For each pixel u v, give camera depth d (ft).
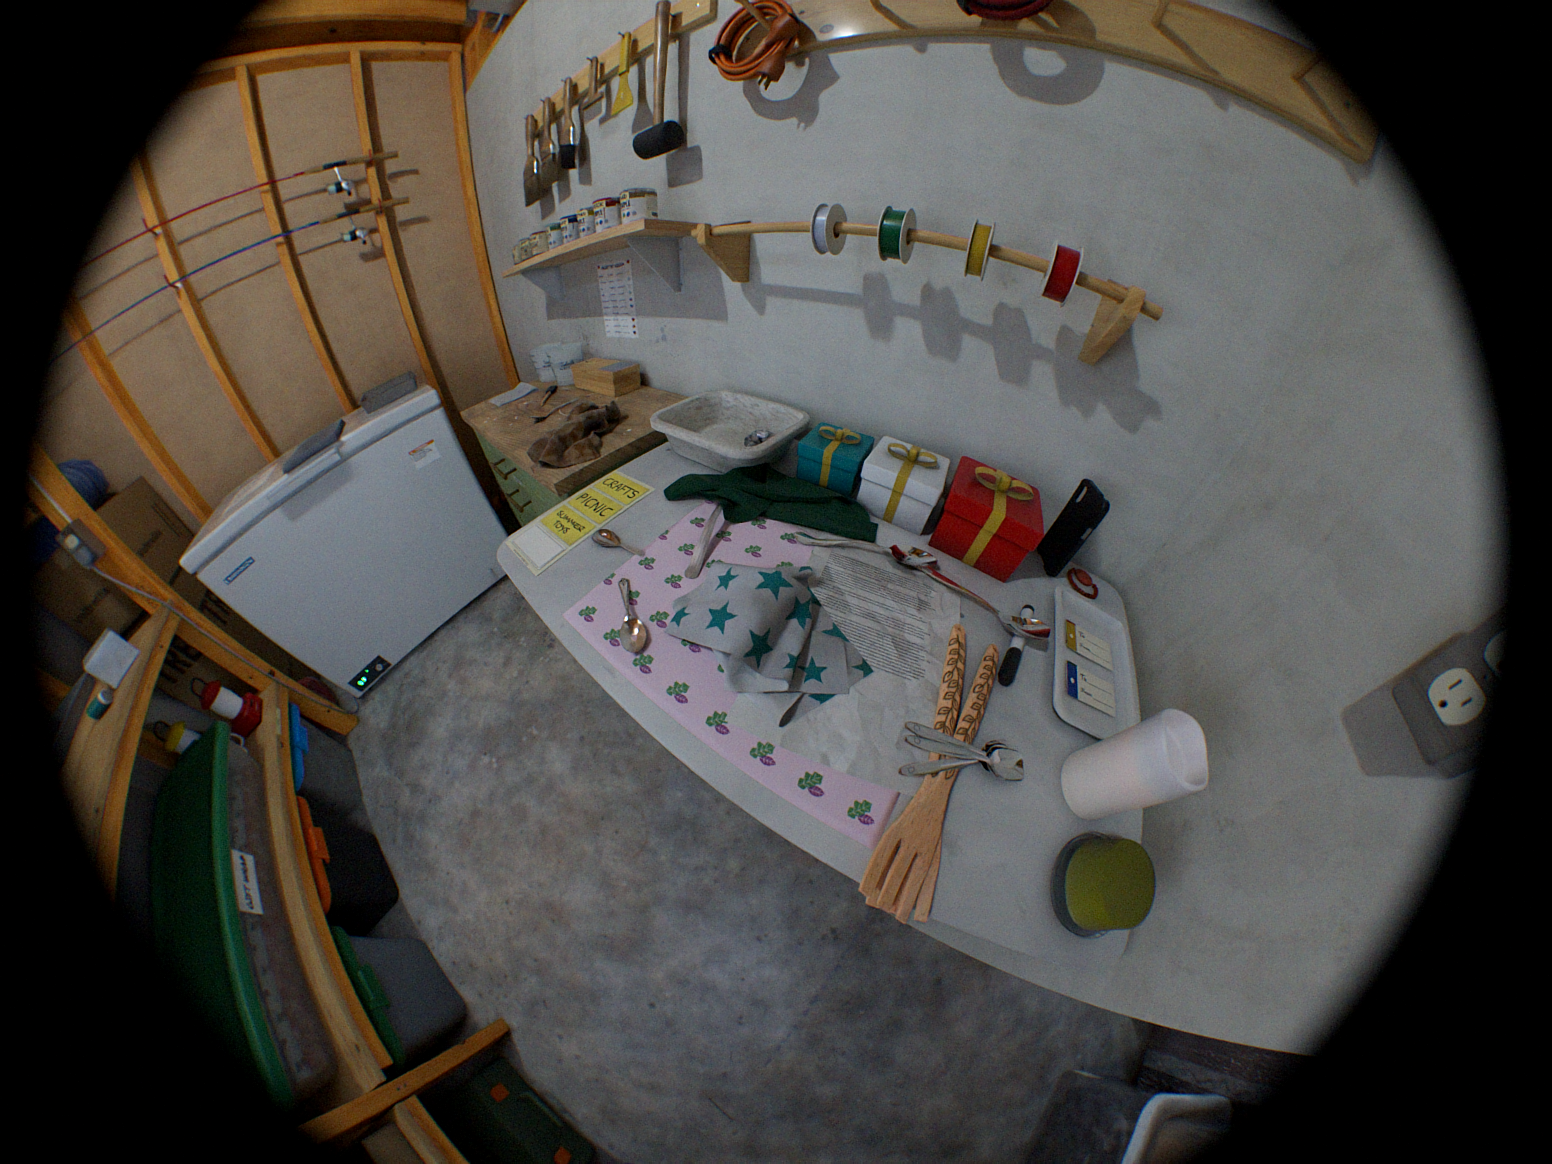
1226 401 0.629
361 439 1.877
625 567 1.328
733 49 0.665
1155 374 0.821
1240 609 0.551
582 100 1.156
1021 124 0.545
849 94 0.762
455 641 3.348
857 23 0.454
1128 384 0.929
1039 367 1.167
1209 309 0.516
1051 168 0.608
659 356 2.547
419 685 2.827
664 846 2.215
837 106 0.827
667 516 1.571
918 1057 0.844
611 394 2.597
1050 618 1.211
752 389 2.250
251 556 1.111
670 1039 1.014
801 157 1.090
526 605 3.886
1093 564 1.462
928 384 1.561
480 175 2.093
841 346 1.710
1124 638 1.041
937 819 0.671
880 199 1.083
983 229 0.748
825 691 0.990
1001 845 0.629
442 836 1.796
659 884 1.973
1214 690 0.560
